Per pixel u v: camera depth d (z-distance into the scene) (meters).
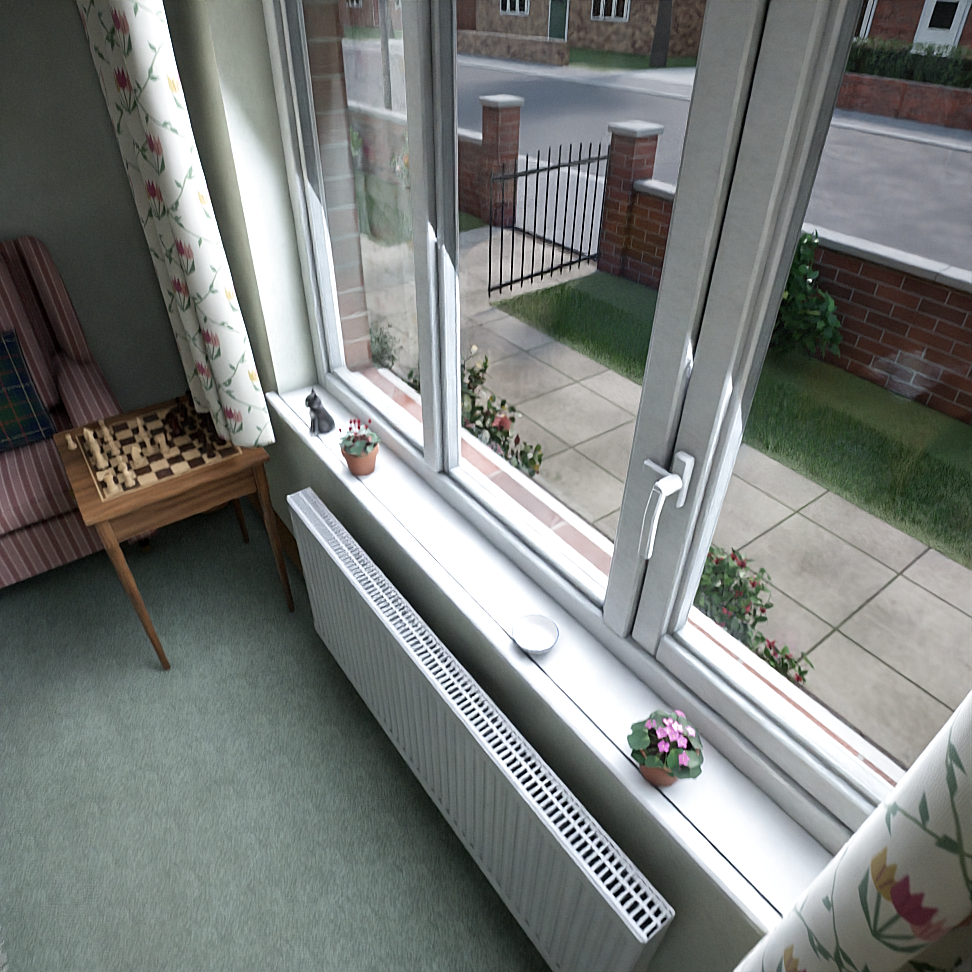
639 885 1.004
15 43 2.115
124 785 1.783
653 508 0.879
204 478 1.801
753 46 0.609
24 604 2.295
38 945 1.468
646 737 0.950
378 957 1.473
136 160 1.443
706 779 0.989
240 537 2.588
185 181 1.320
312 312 1.768
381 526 1.459
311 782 1.804
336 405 1.837
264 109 1.479
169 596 2.338
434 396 1.377
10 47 2.113
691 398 0.833
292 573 2.437
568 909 1.142
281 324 1.772
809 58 0.579
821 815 0.892
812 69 0.588
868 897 0.451
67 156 2.364
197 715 1.962
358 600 1.514
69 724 1.927
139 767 1.826
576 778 1.197
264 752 1.872
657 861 1.062
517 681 1.253
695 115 0.674
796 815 0.929
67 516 2.208
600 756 1.022
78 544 2.280
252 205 1.572
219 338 1.537
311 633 2.217
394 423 1.637
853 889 0.470
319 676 2.081
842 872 0.491
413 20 0.985
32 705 1.974
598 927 1.055
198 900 1.559
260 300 1.707
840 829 0.875
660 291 0.819
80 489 1.756
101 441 1.937
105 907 1.539
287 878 1.605
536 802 1.107
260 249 1.637
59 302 2.303
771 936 0.638
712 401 0.808
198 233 1.384
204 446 1.894
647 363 0.881
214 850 1.654
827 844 0.898
